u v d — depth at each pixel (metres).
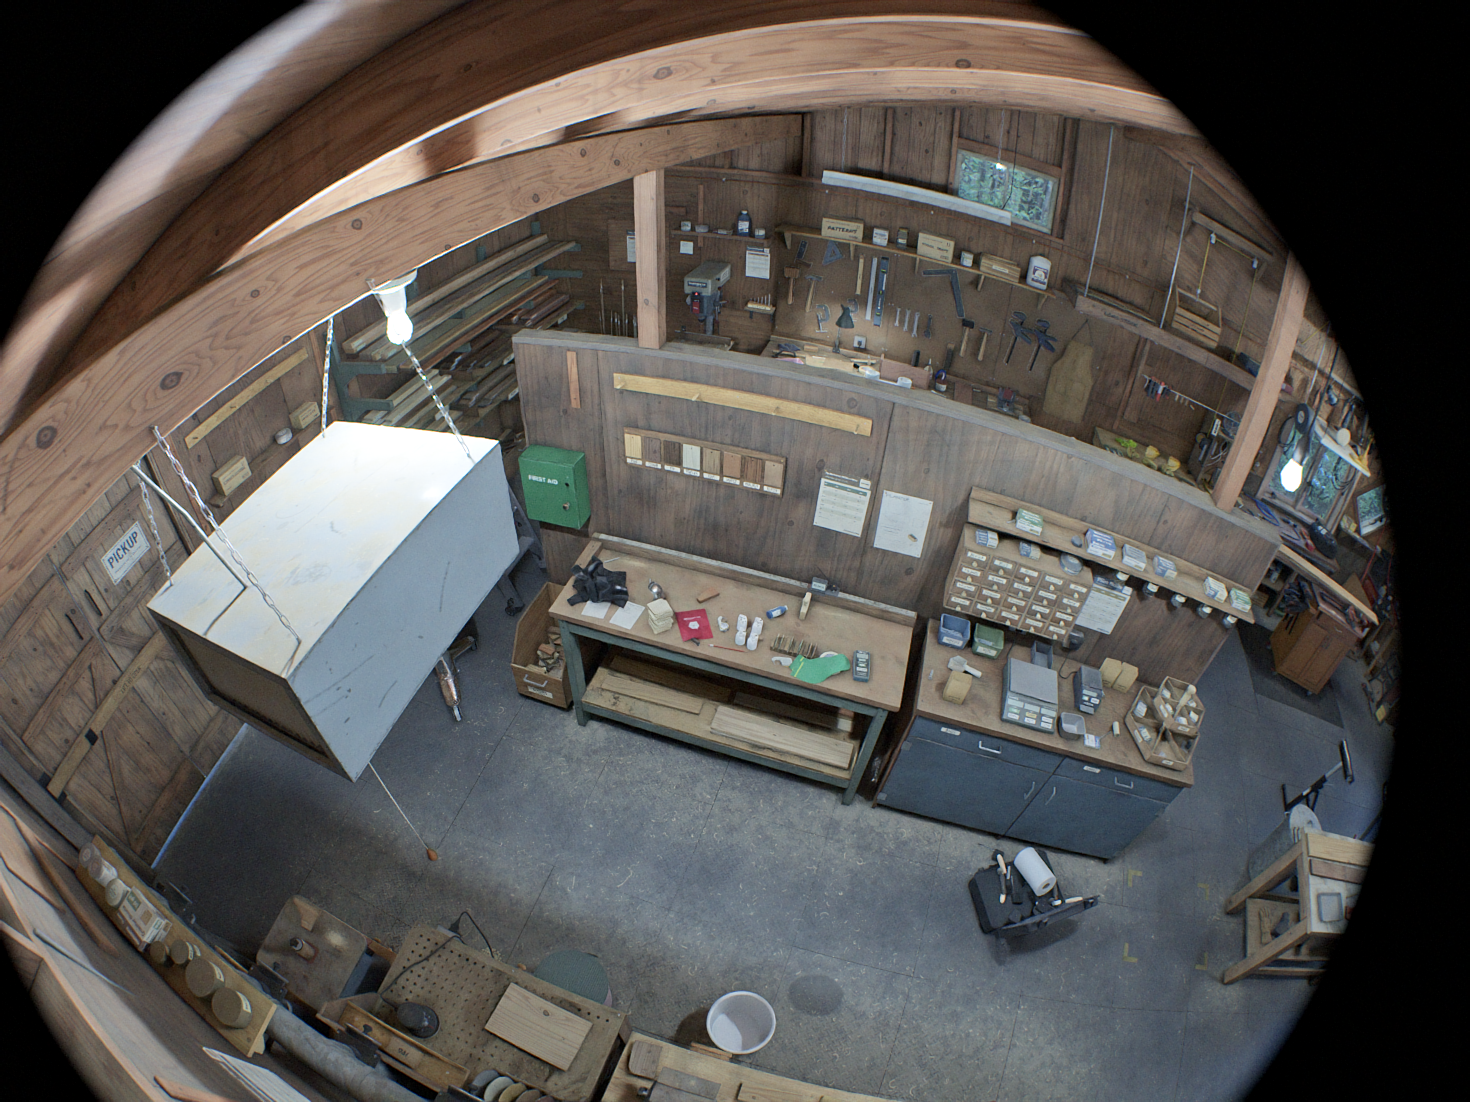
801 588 3.061
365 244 0.973
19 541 0.508
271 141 0.530
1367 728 3.297
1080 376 4.203
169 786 3.026
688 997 2.699
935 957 2.757
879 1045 2.489
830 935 2.879
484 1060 1.767
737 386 2.527
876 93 1.613
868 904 2.974
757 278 4.811
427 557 1.182
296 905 2.021
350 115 0.496
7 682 1.816
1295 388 3.151
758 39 0.770
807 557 3.017
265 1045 1.233
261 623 0.969
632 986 2.736
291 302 0.871
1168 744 2.409
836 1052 2.485
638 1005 2.674
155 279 0.753
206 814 3.206
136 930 1.105
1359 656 3.836
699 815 3.333
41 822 2.006
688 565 3.217
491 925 2.920
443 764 3.525
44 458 0.517
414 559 1.145
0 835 0.756
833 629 2.969
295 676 0.910
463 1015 1.869
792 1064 2.461
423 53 0.428
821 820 3.296
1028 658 2.813
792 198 4.195
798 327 4.986
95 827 2.402
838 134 3.729
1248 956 2.170
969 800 2.968
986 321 4.301
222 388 0.804
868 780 3.443
